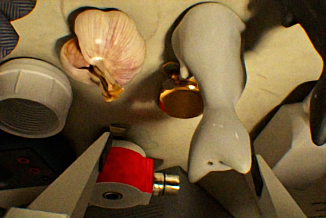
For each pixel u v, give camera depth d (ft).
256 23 0.911
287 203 0.680
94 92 1.123
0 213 1.863
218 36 0.806
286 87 1.091
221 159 0.697
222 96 0.768
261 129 1.259
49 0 0.870
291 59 1.004
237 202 1.714
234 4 0.869
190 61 0.820
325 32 0.663
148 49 0.982
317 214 1.725
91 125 1.257
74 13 0.896
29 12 0.821
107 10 0.887
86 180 0.660
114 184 1.164
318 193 1.559
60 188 0.629
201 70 0.799
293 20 0.737
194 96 1.068
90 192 0.708
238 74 0.804
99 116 1.217
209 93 0.776
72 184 0.644
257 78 1.063
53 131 1.049
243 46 0.902
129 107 1.177
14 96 0.931
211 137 0.705
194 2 0.866
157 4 0.871
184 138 1.310
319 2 0.675
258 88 1.096
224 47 0.804
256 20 0.904
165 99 1.084
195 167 0.723
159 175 1.259
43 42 0.970
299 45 0.965
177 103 1.094
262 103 1.151
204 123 0.731
